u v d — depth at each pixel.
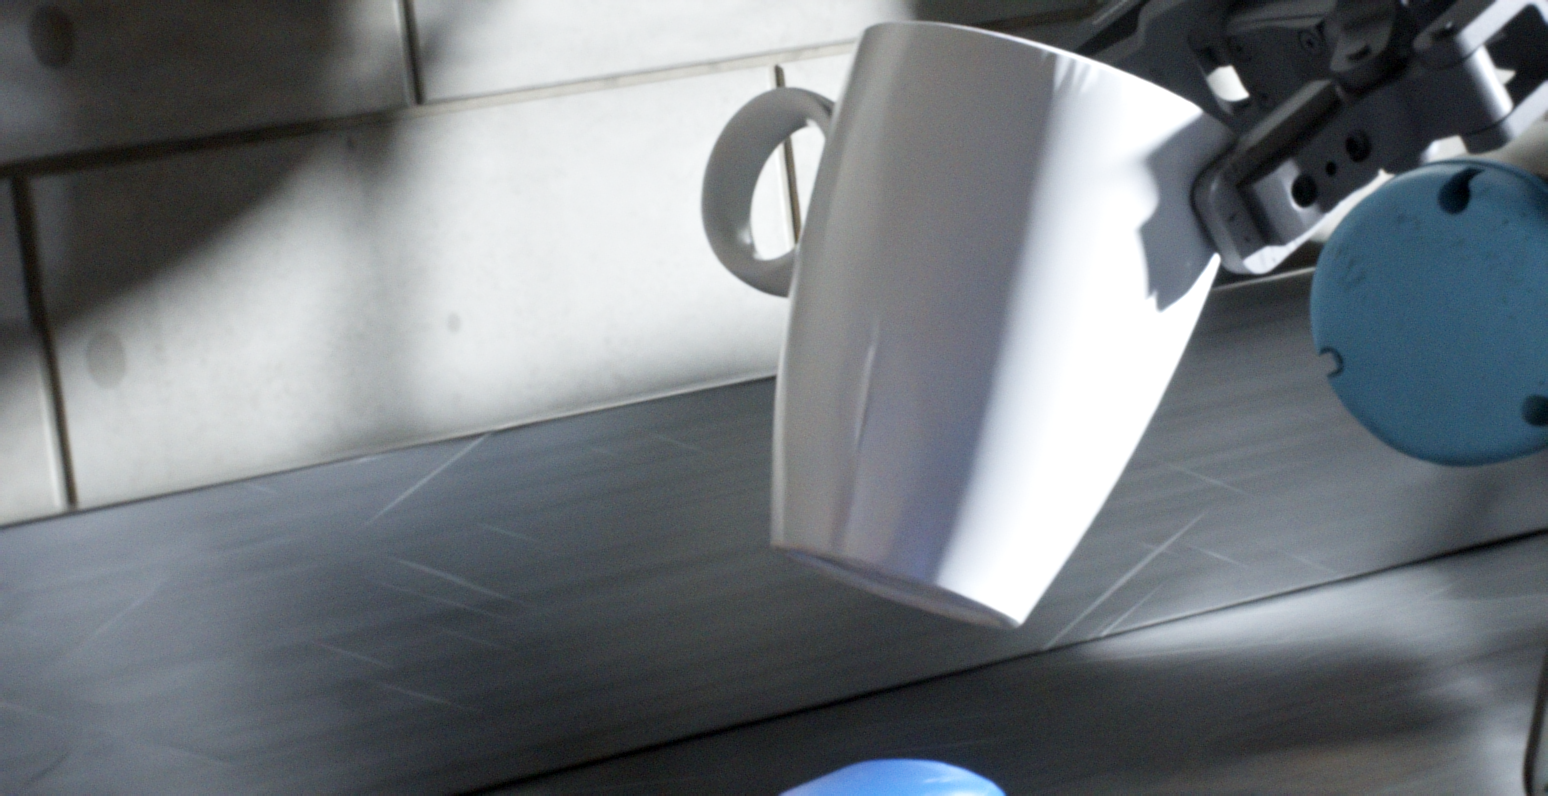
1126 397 0.700
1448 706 0.903
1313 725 0.899
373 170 0.917
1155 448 1.016
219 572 0.889
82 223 0.883
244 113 0.900
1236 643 0.989
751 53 0.965
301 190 0.908
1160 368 0.708
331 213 0.912
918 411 0.687
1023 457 0.689
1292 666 0.958
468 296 0.931
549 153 0.939
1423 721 0.892
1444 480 1.064
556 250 0.942
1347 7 0.730
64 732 0.873
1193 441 1.021
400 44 0.918
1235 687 0.943
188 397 0.898
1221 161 0.702
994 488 0.689
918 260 0.689
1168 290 0.701
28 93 0.875
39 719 0.870
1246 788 0.851
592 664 0.937
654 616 0.945
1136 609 1.016
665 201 0.956
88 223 0.883
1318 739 0.886
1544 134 0.908
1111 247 0.691
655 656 0.946
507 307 0.936
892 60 0.706
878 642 0.977
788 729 0.951
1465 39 0.697
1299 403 1.038
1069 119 0.689
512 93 0.935
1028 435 0.689
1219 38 0.781
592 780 0.923
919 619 0.983
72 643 0.873
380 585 0.909
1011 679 0.977
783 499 0.704
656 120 0.953
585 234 0.945
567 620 0.933
